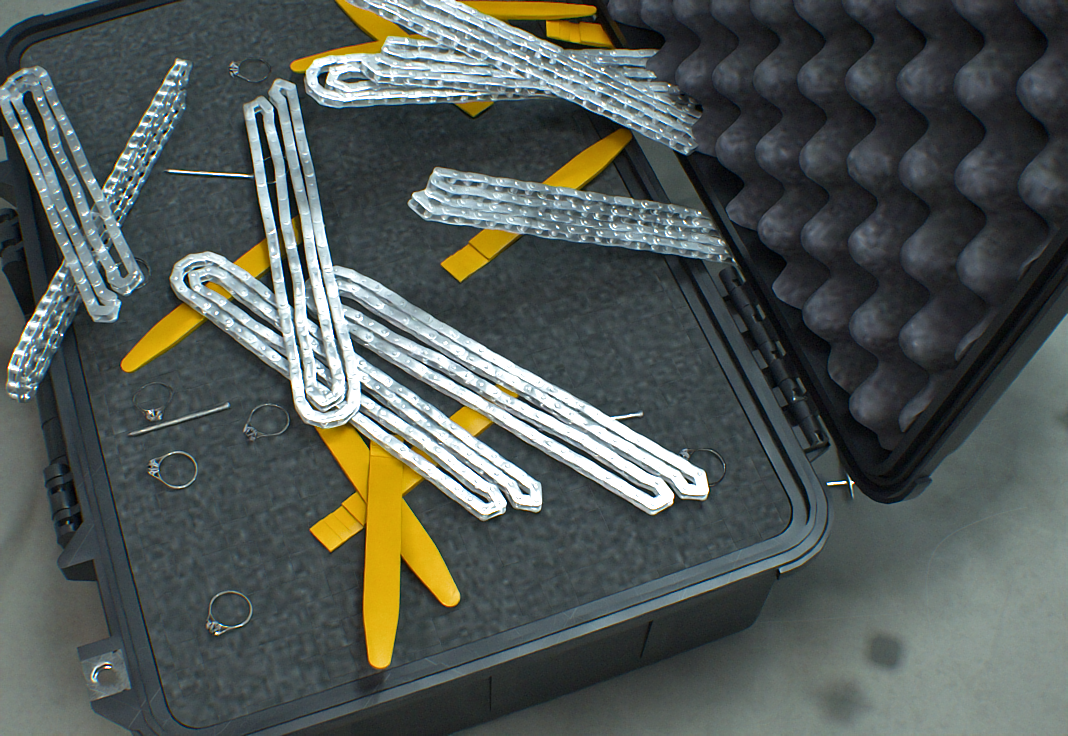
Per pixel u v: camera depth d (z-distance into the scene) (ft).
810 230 2.138
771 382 2.291
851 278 2.169
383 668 1.928
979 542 2.572
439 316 2.353
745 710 2.405
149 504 2.165
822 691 2.422
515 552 2.128
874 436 2.138
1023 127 1.804
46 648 2.452
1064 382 2.758
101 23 2.724
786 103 2.210
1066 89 1.661
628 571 2.112
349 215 2.464
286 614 2.072
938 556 2.558
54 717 2.383
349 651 2.042
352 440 2.210
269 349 2.272
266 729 1.960
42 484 2.628
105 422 2.242
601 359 2.309
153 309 2.359
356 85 2.306
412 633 2.058
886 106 1.998
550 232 2.226
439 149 2.544
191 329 2.329
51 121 2.476
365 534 2.142
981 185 1.798
